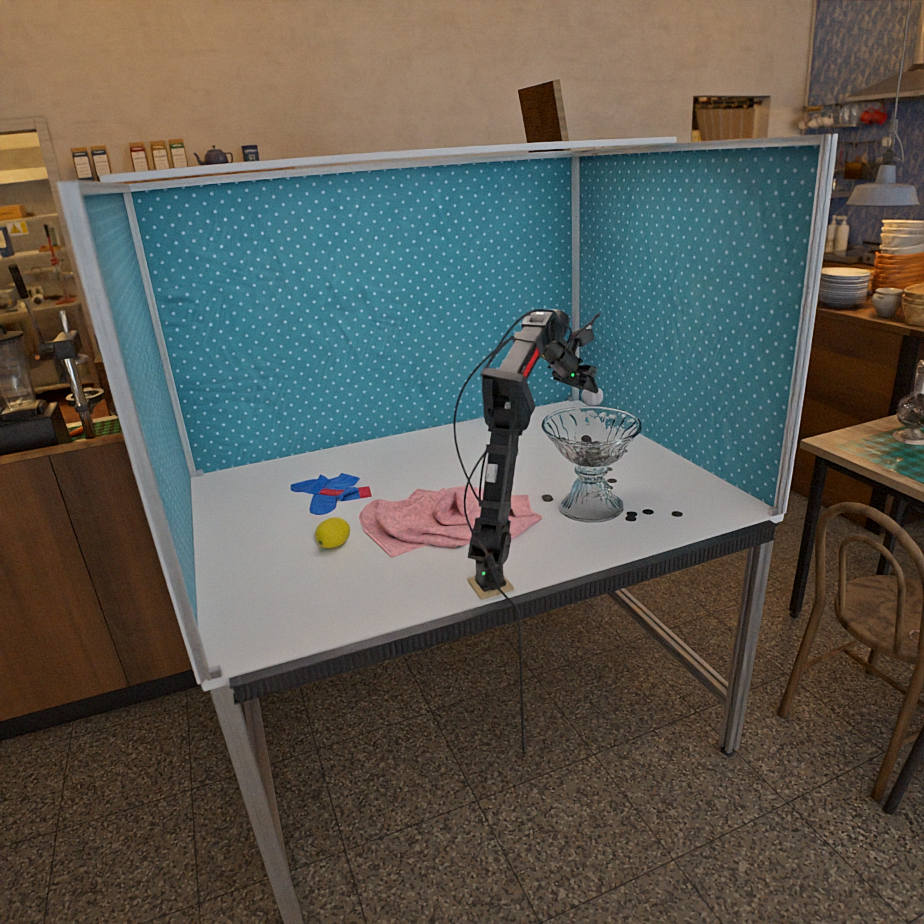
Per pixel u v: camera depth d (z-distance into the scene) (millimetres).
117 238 1431
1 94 3357
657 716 2199
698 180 1710
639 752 2069
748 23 4786
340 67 3924
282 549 1678
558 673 2421
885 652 1775
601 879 1700
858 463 2135
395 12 3920
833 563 2920
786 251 1498
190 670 2434
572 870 1729
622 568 1510
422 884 1721
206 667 1236
